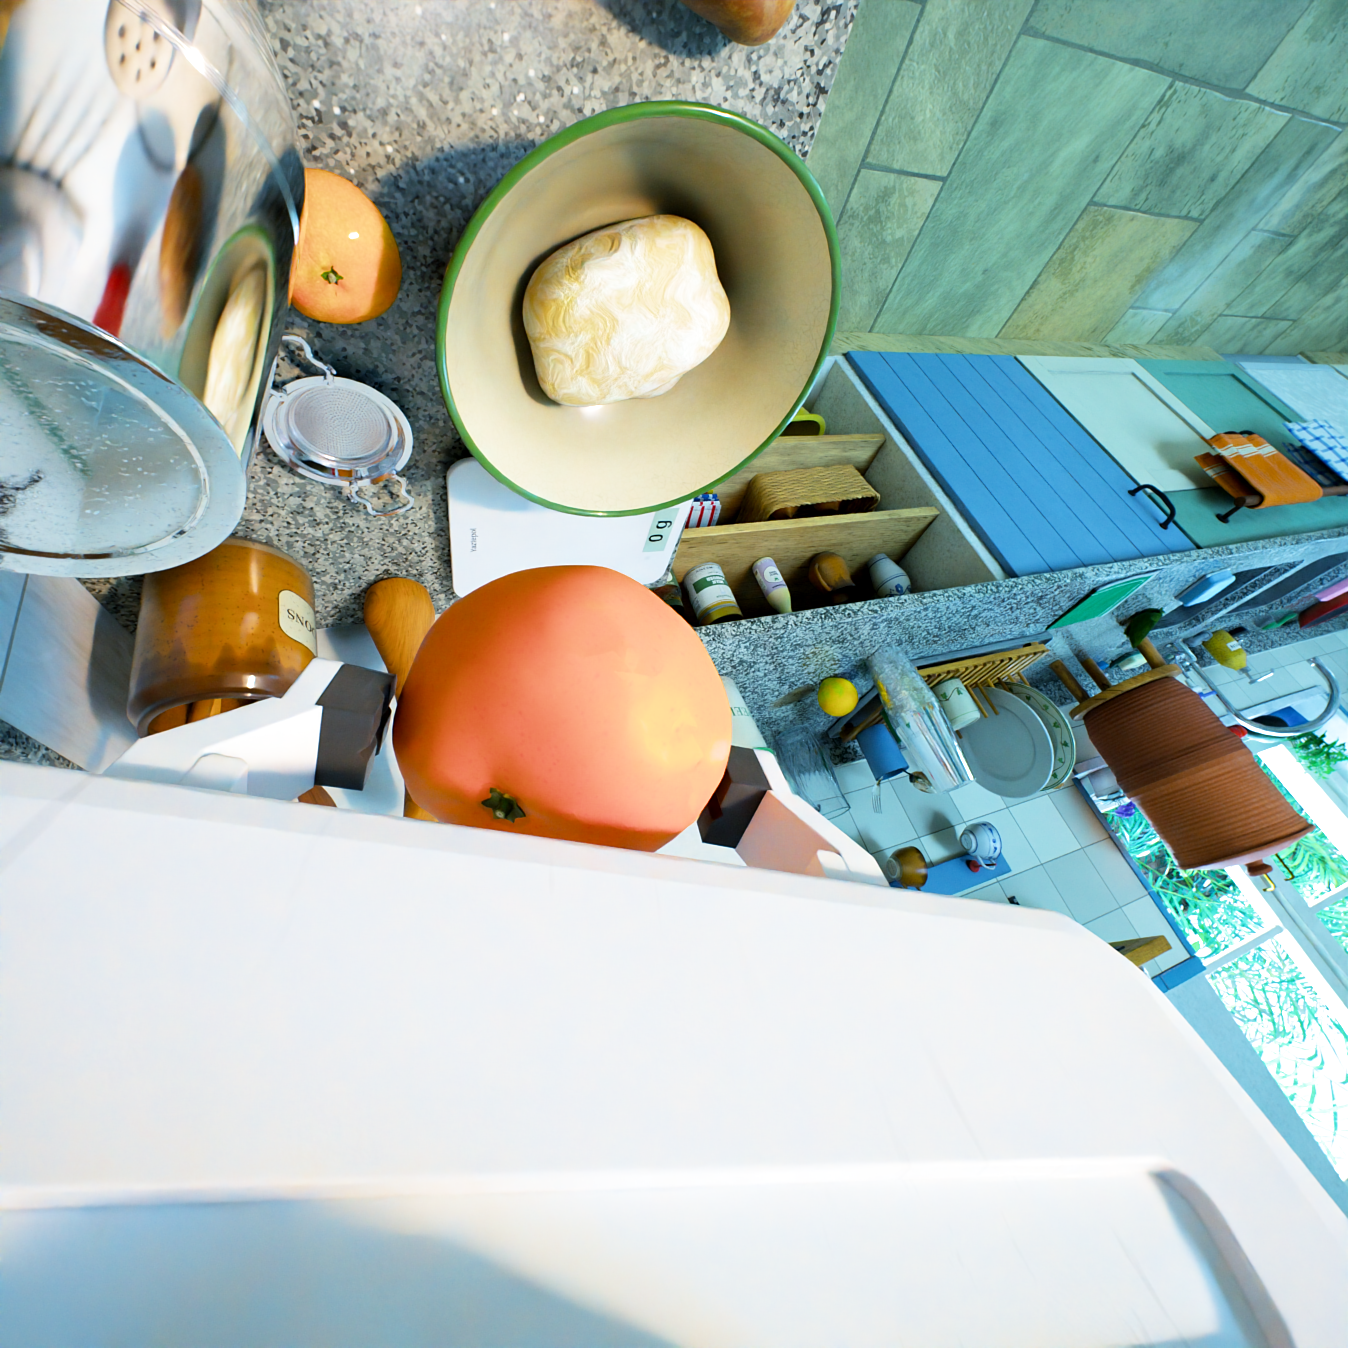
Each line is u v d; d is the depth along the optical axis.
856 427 1.446
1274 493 1.390
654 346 0.348
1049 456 1.407
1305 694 2.030
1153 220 1.558
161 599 0.404
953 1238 0.056
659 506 0.437
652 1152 0.051
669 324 0.344
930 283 1.506
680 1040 0.061
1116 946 1.213
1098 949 0.099
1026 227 1.456
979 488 1.268
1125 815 1.677
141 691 0.375
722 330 0.365
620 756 0.098
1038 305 1.683
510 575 0.114
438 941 0.061
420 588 0.540
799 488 1.301
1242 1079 1.289
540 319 0.338
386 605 0.513
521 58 0.276
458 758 0.104
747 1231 0.051
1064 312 1.738
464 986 0.058
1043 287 1.633
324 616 0.552
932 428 1.358
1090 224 1.507
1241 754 1.336
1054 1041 0.078
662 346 0.350
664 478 0.438
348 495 0.428
